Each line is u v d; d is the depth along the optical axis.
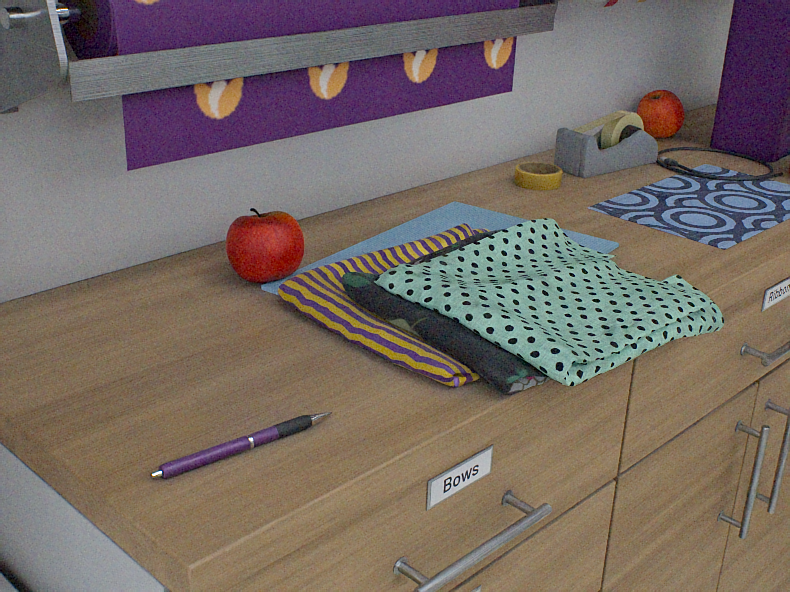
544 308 0.861
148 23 0.782
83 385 0.768
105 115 0.916
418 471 0.714
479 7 1.052
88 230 0.940
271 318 0.890
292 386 0.778
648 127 1.505
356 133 1.152
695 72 1.671
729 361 1.095
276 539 0.626
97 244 0.952
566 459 0.893
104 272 0.967
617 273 0.973
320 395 0.767
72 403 0.743
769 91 1.386
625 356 0.828
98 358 0.809
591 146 1.298
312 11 0.895
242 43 0.834
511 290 0.862
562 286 0.903
